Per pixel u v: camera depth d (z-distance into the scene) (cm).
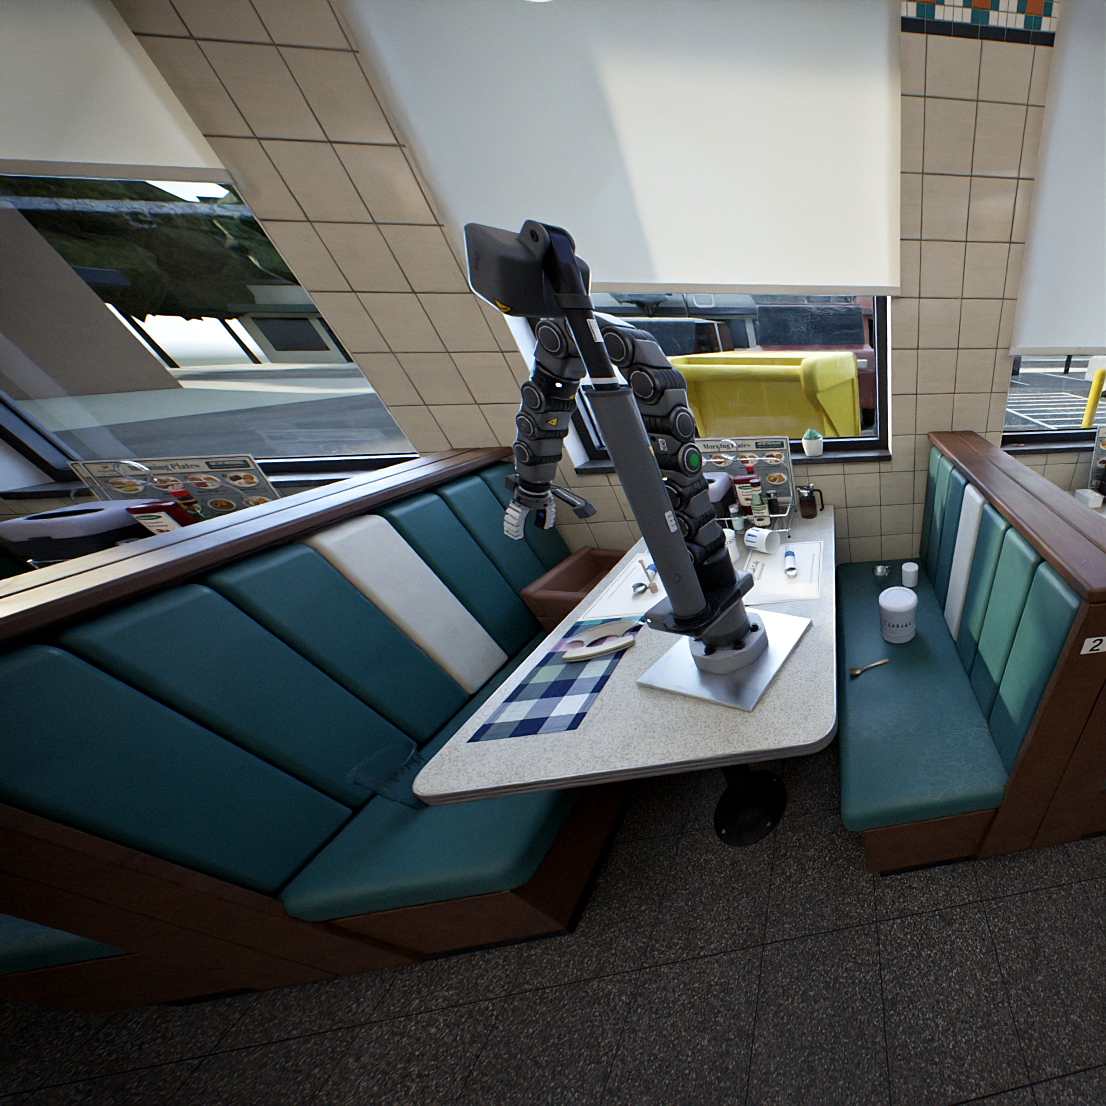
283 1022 86.1
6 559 125.2
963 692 110.3
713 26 90.6
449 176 97.0
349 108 90.5
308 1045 83.2
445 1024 85.7
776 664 80.4
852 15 92.8
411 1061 81.4
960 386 144.9
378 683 88.1
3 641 50.2
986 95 104.9
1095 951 95.7
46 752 52.3
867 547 177.3
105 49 80.6
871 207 112.1
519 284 38.3
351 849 76.7
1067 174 114.7
